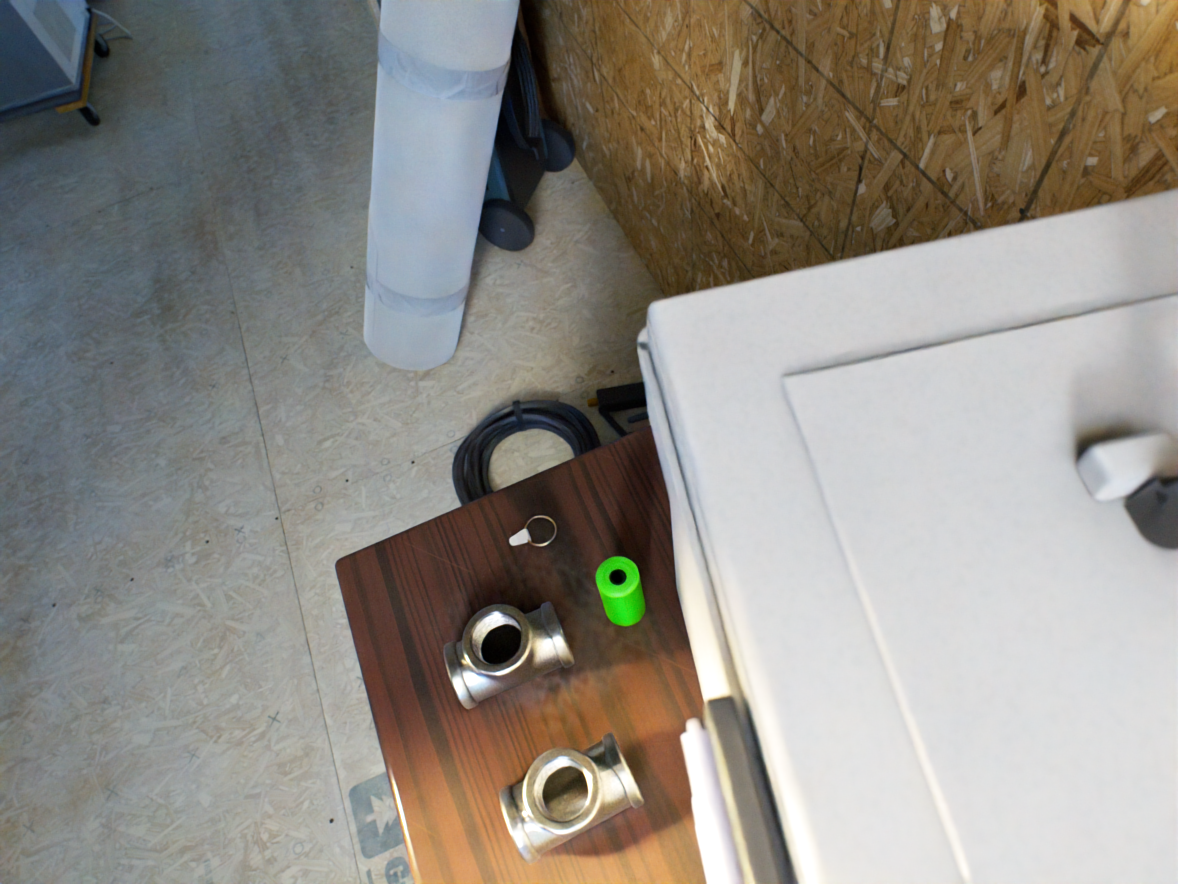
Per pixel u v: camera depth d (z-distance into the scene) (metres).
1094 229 0.272
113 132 2.325
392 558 0.571
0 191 2.243
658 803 0.466
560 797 0.468
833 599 0.216
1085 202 0.553
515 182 1.769
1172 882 0.171
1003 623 0.204
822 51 0.782
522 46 1.592
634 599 0.487
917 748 0.193
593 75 1.560
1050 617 0.204
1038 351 0.246
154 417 1.732
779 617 0.216
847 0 0.712
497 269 1.837
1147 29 0.459
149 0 2.717
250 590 1.482
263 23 2.540
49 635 1.484
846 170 0.830
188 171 2.180
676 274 1.578
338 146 2.154
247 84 2.368
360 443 1.627
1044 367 0.243
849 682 0.204
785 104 0.894
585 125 1.778
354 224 1.980
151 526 1.584
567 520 0.570
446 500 1.532
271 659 1.405
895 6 0.655
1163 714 0.189
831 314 0.267
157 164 2.215
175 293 1.930
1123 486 0.210
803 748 0.198
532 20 1.845
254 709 1.362
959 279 0.268
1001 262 0.270
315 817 1.257
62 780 1.337
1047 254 0.269
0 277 2.045
